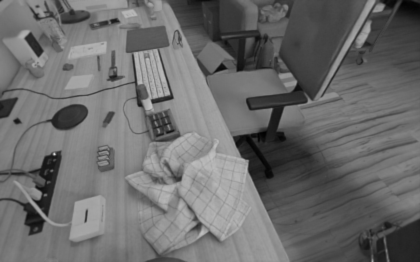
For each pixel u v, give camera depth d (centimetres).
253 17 163.5
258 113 96.9
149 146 50.2
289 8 185.3
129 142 52.8
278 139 145.1
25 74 75.1
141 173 45.0
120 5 124.4
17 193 43.7
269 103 72.4
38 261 35.1
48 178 44.3
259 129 93.7
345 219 107.7
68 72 75.5
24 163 48.9
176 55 82.2
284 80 191.2
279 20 181.4
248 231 38.0
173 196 41.5
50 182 43.6
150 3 104.0
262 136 98.1
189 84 69.0
